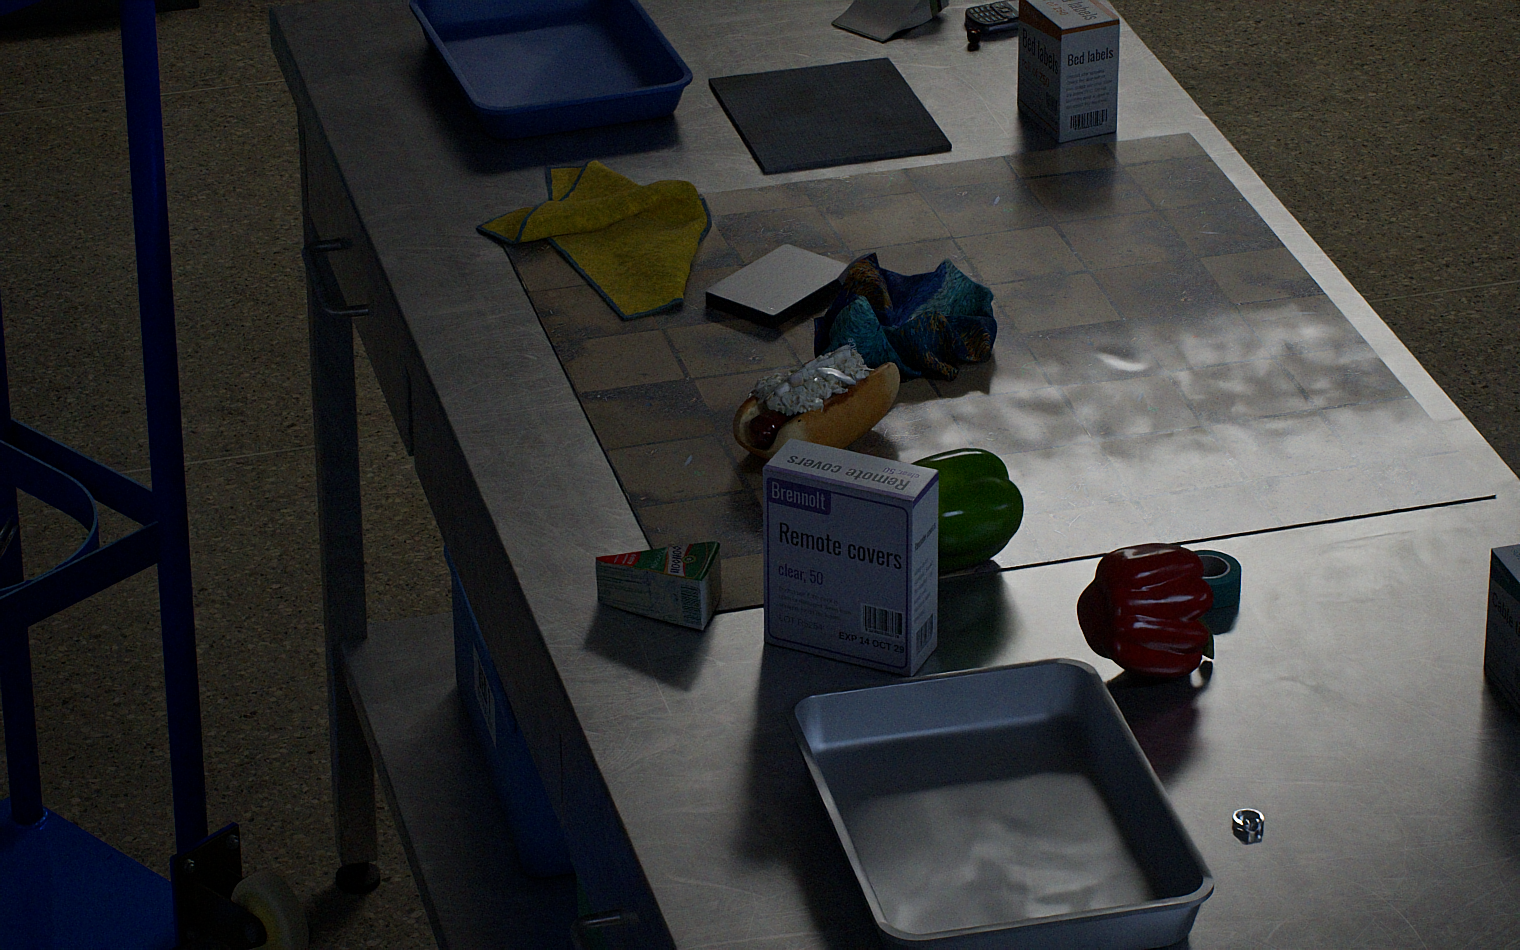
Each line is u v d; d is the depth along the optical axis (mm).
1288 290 3785
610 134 4086
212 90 6552
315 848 4778
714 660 3264
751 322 3743
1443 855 3028
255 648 5147
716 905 2985
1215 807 3084
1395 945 2936
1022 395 3622
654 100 4096
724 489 3489
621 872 3083
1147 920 2913
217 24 6771
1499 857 3026
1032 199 3950
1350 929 2952
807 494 3219
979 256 3850
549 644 3287
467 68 4215
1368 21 6731
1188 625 3211
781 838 3056
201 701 5045
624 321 3748
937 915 2966
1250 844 3043
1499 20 6729
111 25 6772
